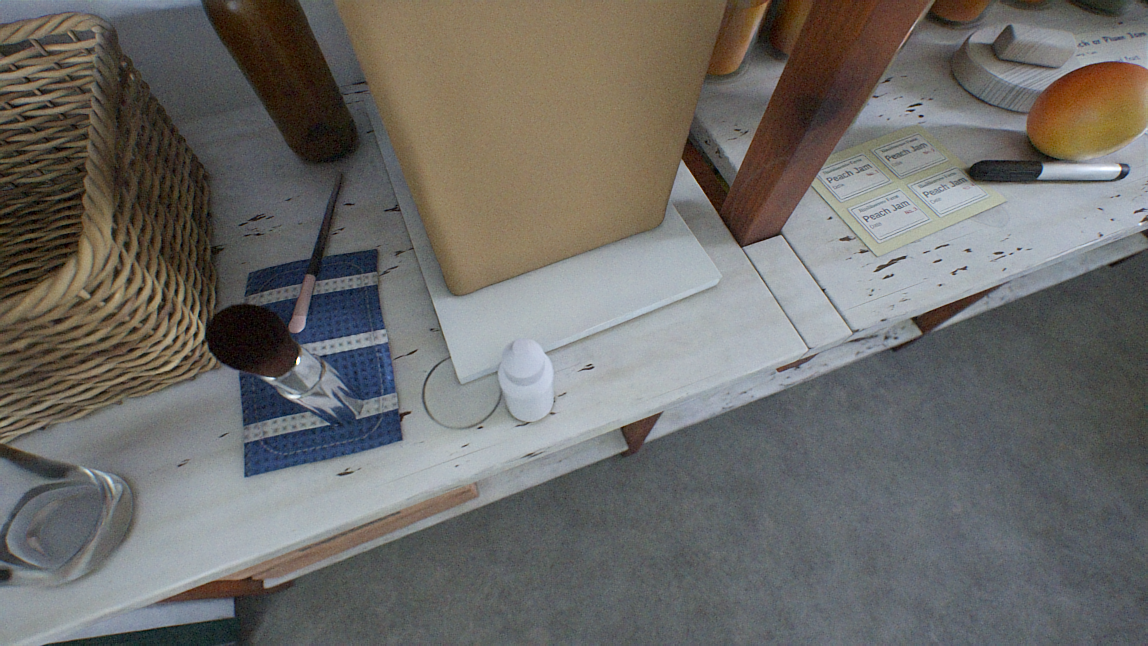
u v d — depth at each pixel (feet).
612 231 1.181
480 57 0.671
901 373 4.114
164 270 0.939
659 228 1.254
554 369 1.110
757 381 3.642
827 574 3.377
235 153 1.428
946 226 1.323
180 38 1.344
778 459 3.754
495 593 3.298
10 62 1.058
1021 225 1.332
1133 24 1.803
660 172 1.061
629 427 3.197
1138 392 4.058
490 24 0.639
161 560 0.914
